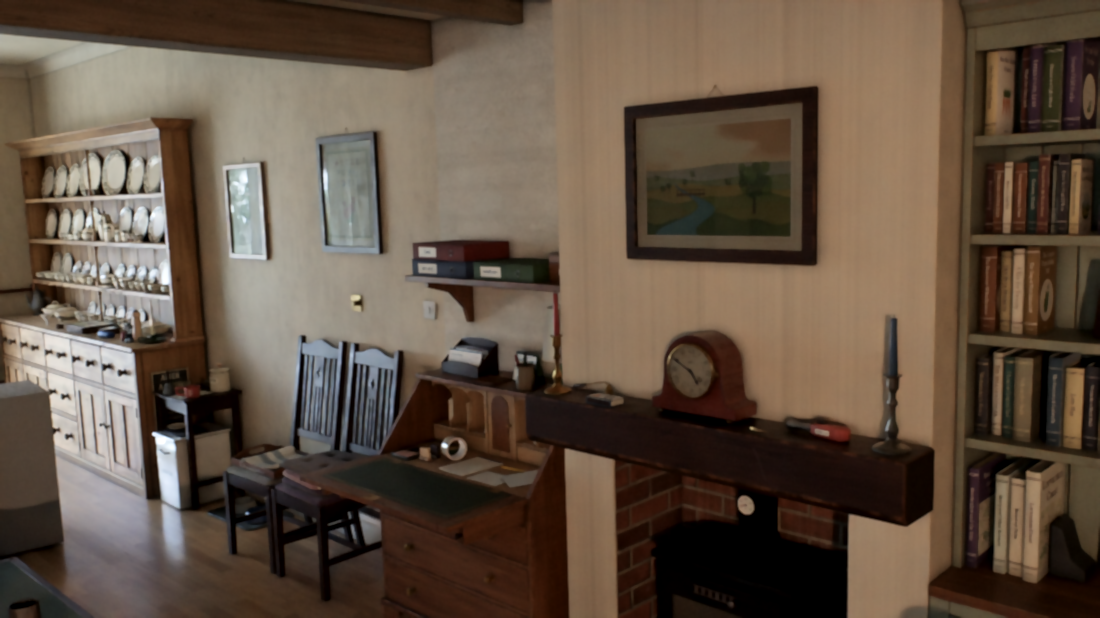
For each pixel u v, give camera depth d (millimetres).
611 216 3054
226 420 6041
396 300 4623
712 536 3177
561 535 3469
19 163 7828
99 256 7111
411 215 4464
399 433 4024
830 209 2518
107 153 6788
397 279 4598
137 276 6609
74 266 7445
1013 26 2291
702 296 2840
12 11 3003
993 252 2446
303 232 5147
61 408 6805
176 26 3383
